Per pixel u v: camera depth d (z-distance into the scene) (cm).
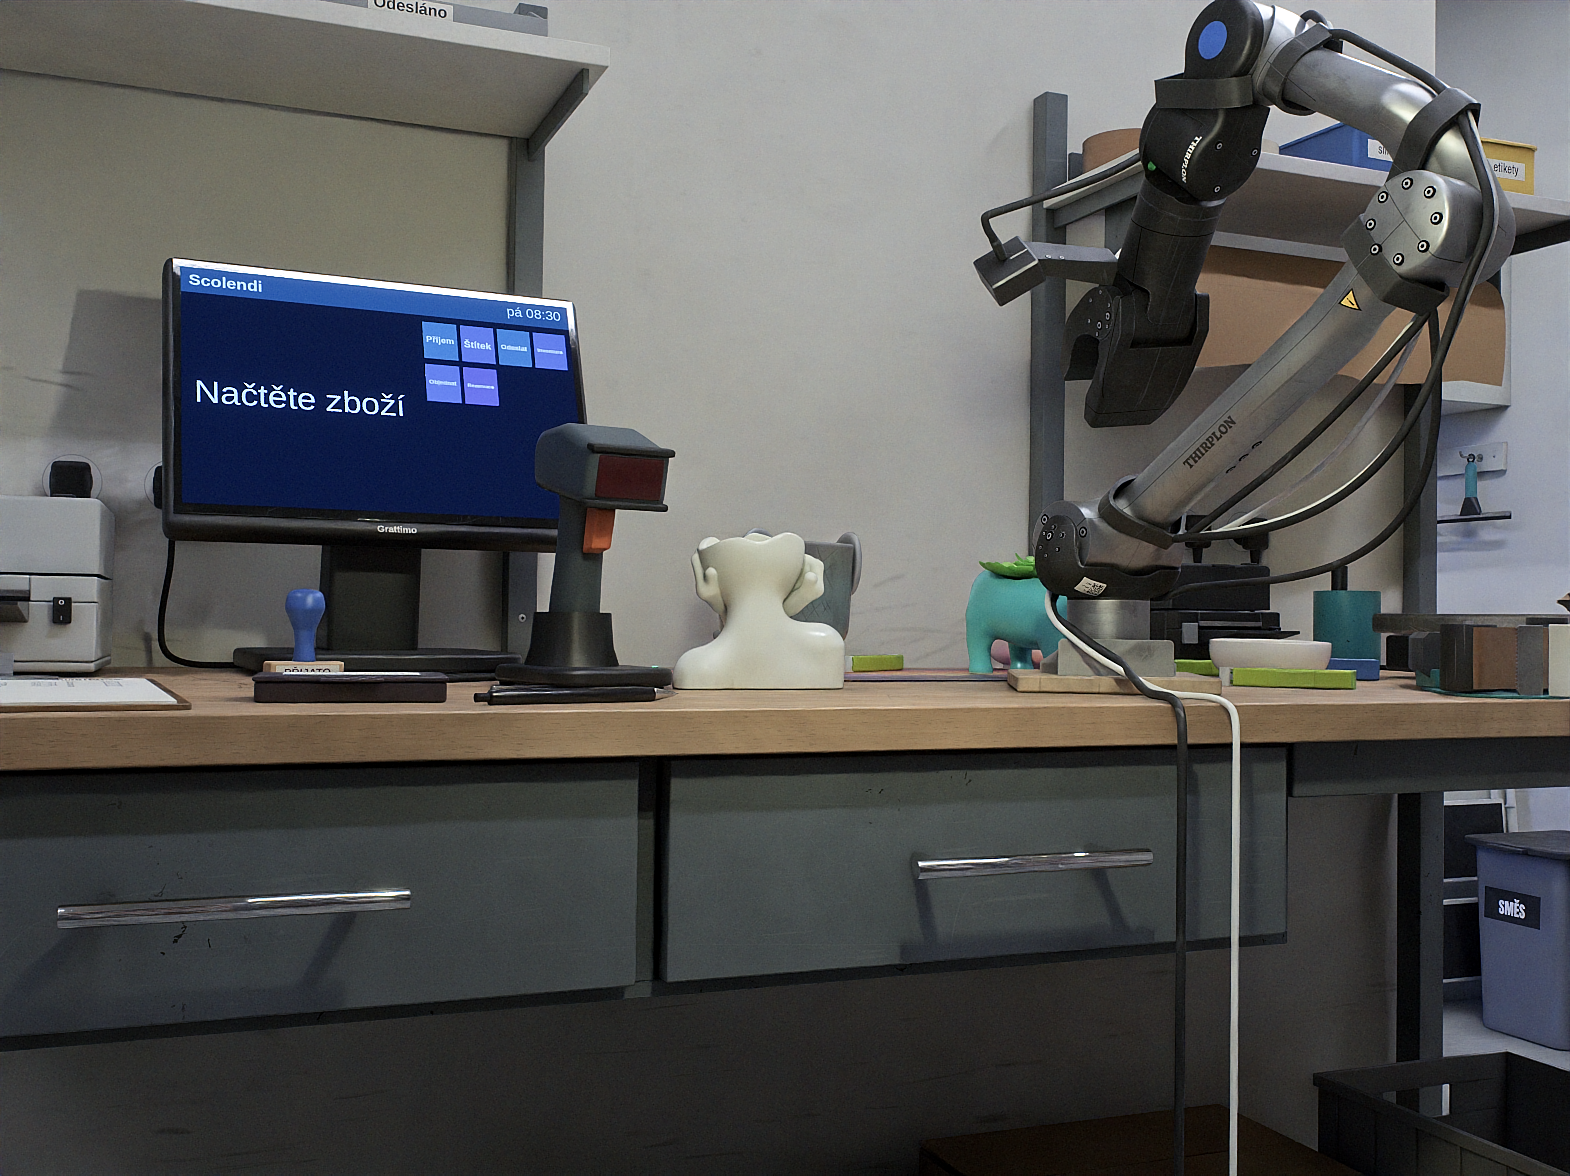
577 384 138.8
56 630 116.4
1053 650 139.7
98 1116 139.6
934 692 113.0
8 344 137.9
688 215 162.8
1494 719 112.9
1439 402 102.3
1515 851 330.1
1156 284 119.0
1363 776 111.3
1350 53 197.7
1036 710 98.0
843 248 169.7
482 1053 153.0
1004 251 119.2
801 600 115.5
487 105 142.7
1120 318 119.9
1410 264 95.1
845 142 170.0
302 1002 81.7
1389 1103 157.2
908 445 172.4
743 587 113.0
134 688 93.5
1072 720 99.0
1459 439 393.2
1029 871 94.1
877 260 171.3
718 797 90.9
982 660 148.1
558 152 157.5
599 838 88.1
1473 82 391.6
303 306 129.9
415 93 139.7
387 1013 85.2
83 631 117.1
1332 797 194.6
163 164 143.1
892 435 171.6
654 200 161.4
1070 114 181.3
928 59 174.2
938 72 174.6
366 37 126.3
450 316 135.7
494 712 84.7
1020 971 176.8
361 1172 148.4
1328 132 170.8
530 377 136.9
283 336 128.1
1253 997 189.3
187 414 122.2
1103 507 116.2
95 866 78.0
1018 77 178.7
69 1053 138.8
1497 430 381.9
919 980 171.8
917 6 173.7
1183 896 98.4
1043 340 175.3
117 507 141.1
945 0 175.1
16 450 138.0
